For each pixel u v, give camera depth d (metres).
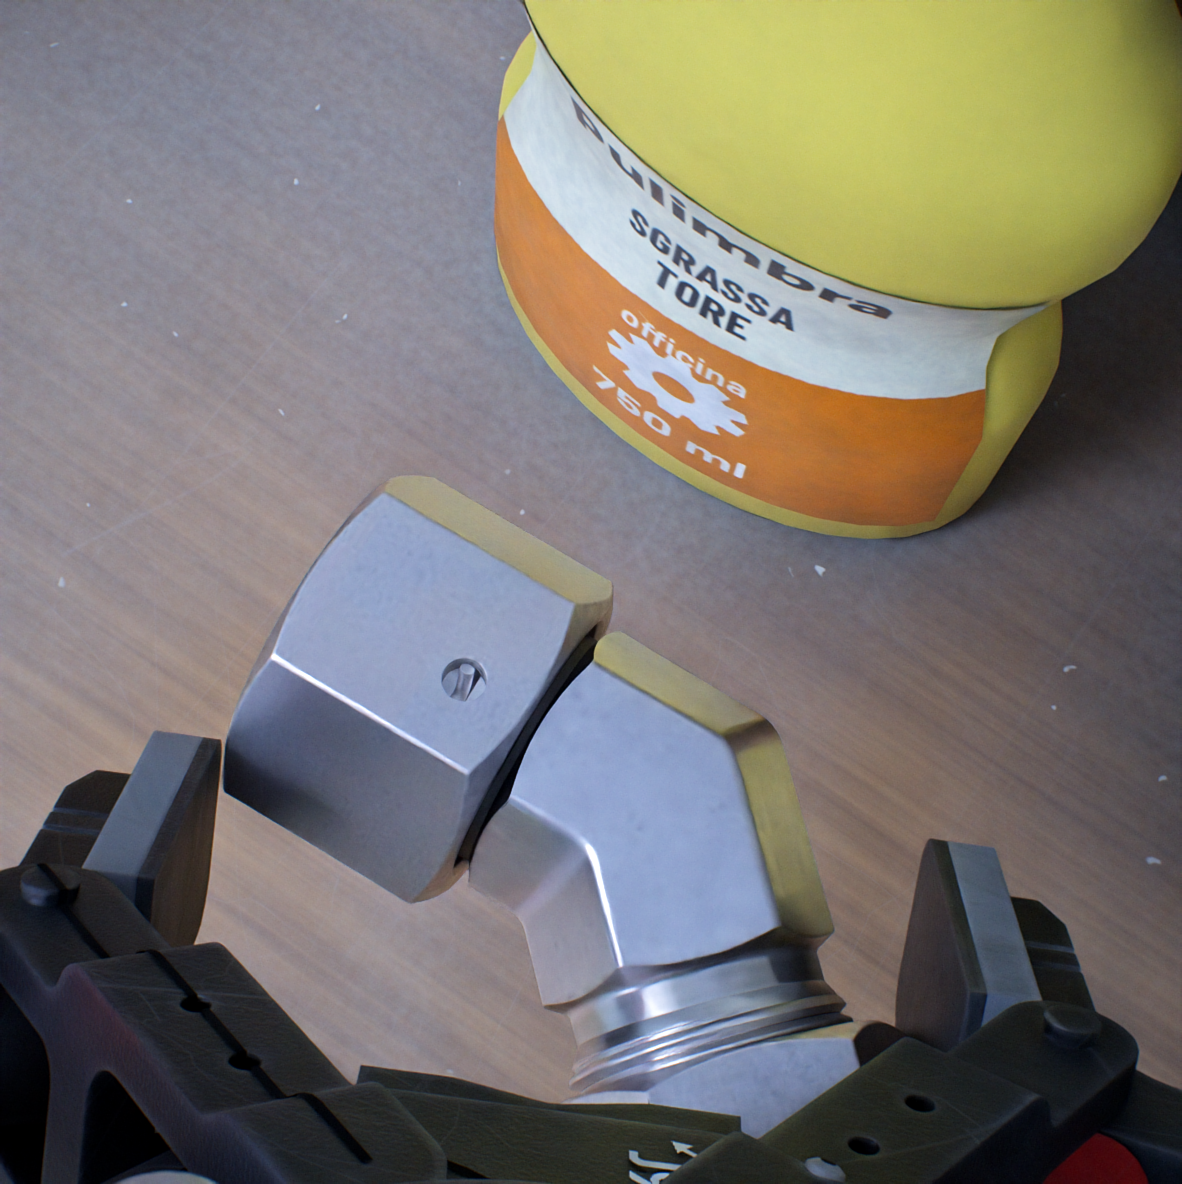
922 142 0.320
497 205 0.444
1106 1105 0.215
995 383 0.395
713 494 0.457
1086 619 0.459
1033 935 0.251
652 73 0.335
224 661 0.448
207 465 0.458
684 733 0.252
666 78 0.334
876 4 0.306
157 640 0.448
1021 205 0.326
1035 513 0.465
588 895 0.249
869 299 0.361
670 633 0.454
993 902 0.247
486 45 0.485
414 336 0.467
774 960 0.250
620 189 0.382
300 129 0.478
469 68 0.483
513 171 0.415
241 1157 0.174
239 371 0.463
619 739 0.252
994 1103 0.197
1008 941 0.240
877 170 0.326
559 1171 0.190
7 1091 0.218
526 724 0.252
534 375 0.467
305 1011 0.432
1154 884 0.447
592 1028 0.252
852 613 0.457
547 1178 0.189
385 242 0.472
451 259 0.472
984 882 0.252
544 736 0.251
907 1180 0.185
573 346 0.440
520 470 0.461
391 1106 0.179
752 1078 0.239
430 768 0.247
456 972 0.435
